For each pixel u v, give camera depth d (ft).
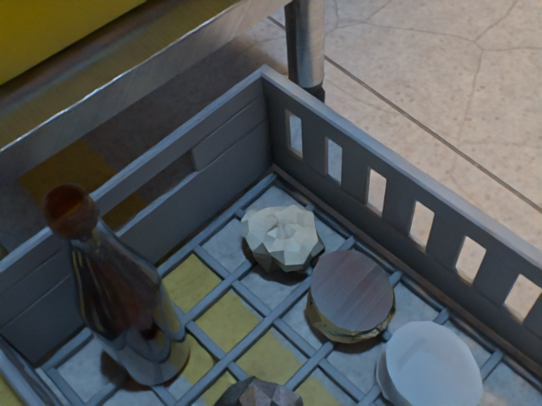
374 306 1.712
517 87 2.305
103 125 2.297
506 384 1.721
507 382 1.724
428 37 2.468
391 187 1.678
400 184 1.604
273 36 2.511
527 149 2.150
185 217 1.907
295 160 1.985
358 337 1.691
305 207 2.026
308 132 1.816
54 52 1.503
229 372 1.770
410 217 1.710
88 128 1.540
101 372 1.792
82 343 1.817
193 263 1.970
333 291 1.712
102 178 2.166
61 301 1.698
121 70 1.519
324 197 2.002
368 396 1.688
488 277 1.613
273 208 1.905
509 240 1.442
